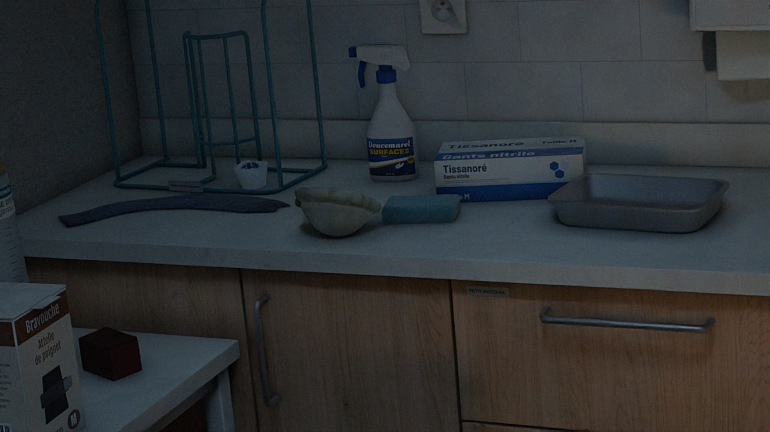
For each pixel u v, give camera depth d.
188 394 2.131
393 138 2.485
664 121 2.448
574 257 2.047
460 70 2.564
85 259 2.337
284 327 2.252
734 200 2.239
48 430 1.914
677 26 2.398
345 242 2.204
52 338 1.920
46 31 2.576
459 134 2.587
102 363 2.146
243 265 2.225
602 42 2.453
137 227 2.377
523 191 2.332
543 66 2.504
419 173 2.523
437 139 2.606
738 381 1.995
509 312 2.100
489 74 2.545
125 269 2.339
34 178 2.556
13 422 1.882
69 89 2.640
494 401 2.146
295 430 2.295
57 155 2.613
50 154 2.595
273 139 2.734
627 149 2.477
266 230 2.299
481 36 2.532
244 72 2.729
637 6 2.415
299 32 2.664
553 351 2.089
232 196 2.493
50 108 2.591
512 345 2.111
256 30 2.697
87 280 2.374
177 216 2.419
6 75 2.480
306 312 2.230
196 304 2.304
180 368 2.165
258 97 2.732
